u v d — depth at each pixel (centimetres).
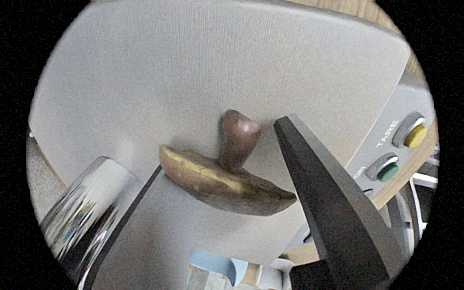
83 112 10.3
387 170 10.8
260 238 15.9
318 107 7.3
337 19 5.3
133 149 11.5
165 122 9.5
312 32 5.6
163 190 6.4
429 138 13.7
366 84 6.3
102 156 12.6
